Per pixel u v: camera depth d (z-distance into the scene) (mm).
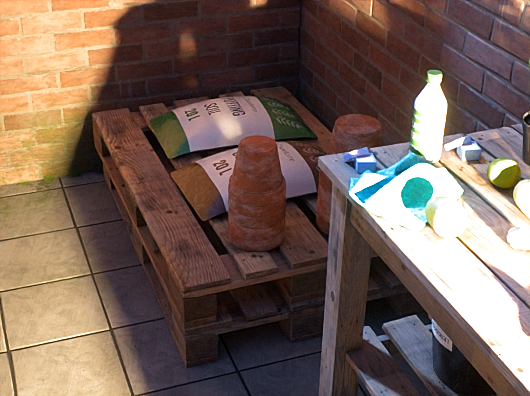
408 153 1894
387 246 1713
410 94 2726
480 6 2287
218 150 3040
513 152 1905
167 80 3400
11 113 3245
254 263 2446
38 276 2863
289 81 3598
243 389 2415
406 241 1592
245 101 3155
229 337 2607
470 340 1467
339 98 3244
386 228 1629
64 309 2713
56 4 3099
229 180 2461
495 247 1578
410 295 2661
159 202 2727
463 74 2415
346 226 1879
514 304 1431
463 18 2366
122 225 3143
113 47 3257
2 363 2493
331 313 2041
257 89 3511
